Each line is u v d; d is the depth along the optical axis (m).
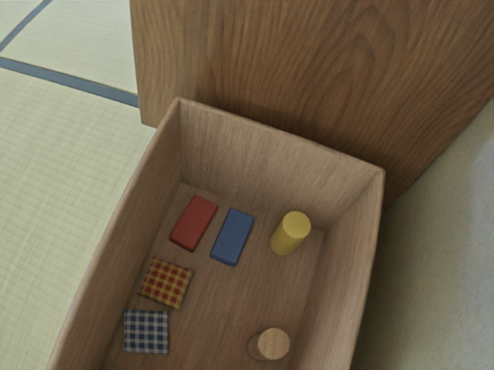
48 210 0.531
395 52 0.312
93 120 0.622
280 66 0.379
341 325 0.344
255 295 0.510
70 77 0.665
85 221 0.533
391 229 0.499
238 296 0.507
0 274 0.468
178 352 0.457
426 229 0.391
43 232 0.513
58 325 0.451
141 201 0.396
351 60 0.340
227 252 0.515
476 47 0.266
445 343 0.264
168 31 0.381
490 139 0.299
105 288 0.358
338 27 0.313
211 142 0.462
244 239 0.528
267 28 0.341
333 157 0.409
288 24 0.329
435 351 0.273
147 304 0.483
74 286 0.483
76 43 0.714
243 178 0.511
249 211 0.572
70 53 0.697
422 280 0.356
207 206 0.545
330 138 0.450
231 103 0.455
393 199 0.512
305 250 0.553
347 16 0.299
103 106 0.640
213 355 0.462
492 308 0.220
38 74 0.661
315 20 0.315
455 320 0.265
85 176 0.569
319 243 0.561
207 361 0.456
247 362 0.462
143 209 0.416
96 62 0.691
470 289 0.262
